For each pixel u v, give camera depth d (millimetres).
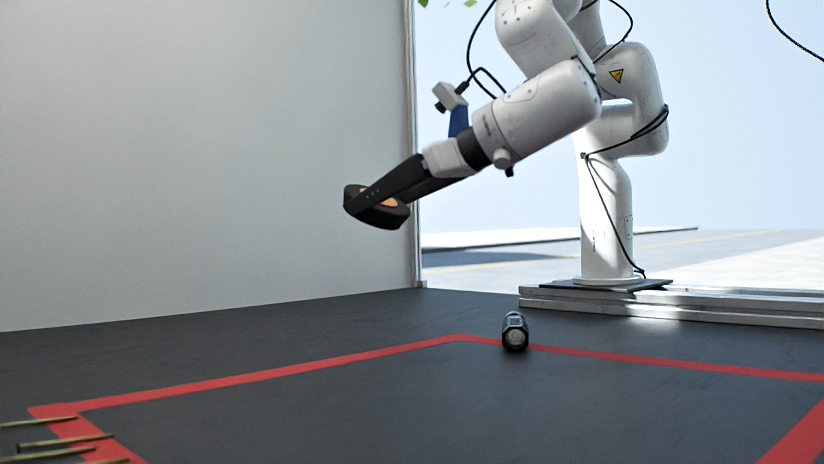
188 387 710
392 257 1660
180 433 552
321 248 1517
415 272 1687
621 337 933
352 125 1580
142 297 1234
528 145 754
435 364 811
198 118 1316
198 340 998
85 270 1160
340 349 918
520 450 499
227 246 1358
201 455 499
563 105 718
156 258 1254
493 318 1155
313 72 1506
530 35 744
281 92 1449
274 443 529
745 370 695
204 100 1325
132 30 1220
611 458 470
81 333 1055
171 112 1277
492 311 1238
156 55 1254
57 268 1125
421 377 747
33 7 1090
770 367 699
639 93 1101
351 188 874
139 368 802
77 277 1150
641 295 1098
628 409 588
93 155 1172
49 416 586
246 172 1390
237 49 1375
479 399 648
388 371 780
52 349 914
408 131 1693
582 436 523
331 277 1535
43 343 960
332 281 1537
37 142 1102
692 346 842
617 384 678
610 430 533
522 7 754
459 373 760
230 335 1040
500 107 756
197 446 519
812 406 543
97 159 1177
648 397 622
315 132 1509
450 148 781
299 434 553
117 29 1199
